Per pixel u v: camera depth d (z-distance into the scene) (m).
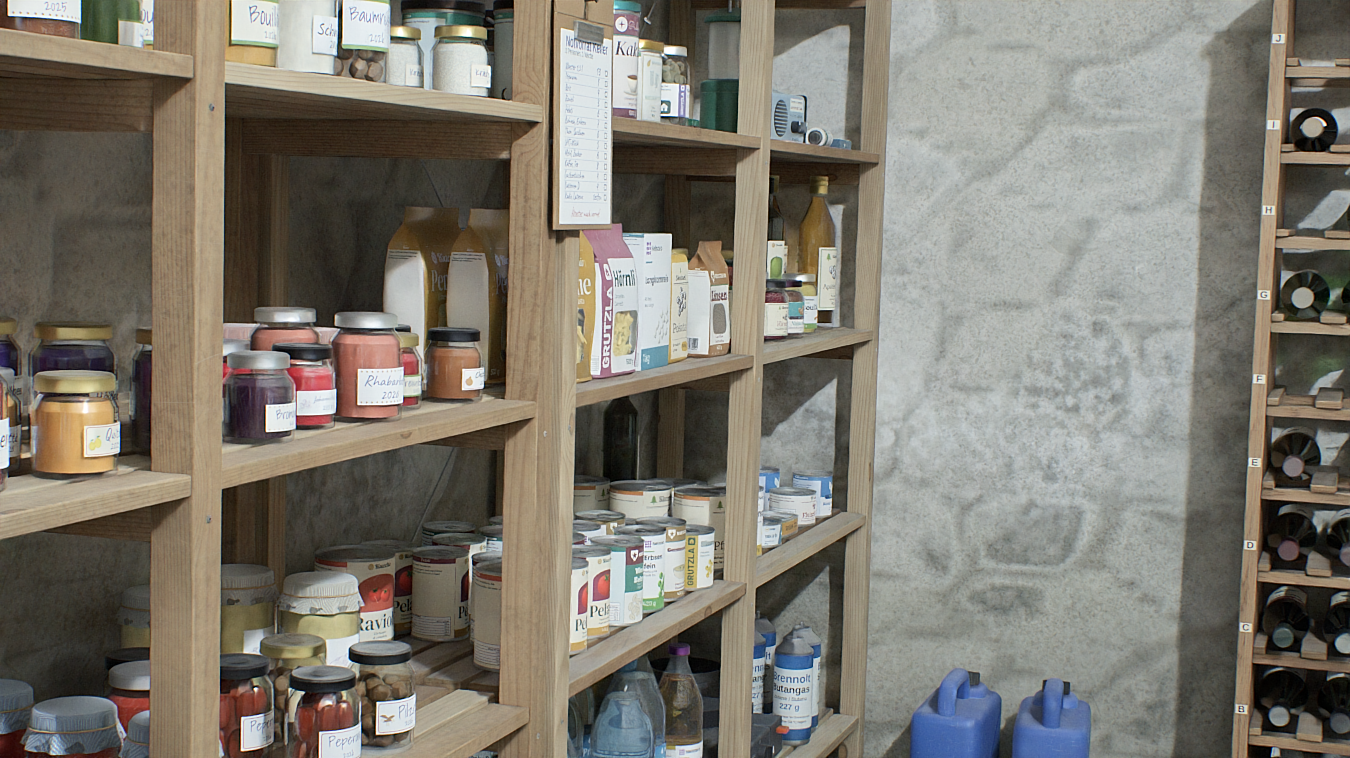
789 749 3.459
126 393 2.118
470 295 2.318
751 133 2.901
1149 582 3.577
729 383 2.942
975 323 3.643
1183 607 3.559
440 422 1.941
